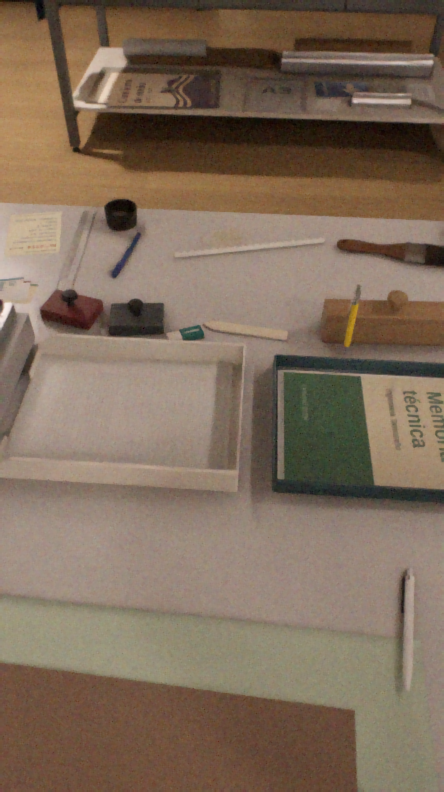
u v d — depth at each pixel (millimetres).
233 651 658
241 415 827
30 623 677
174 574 718
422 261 1128
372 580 714
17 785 572
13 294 1070
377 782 577
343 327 962
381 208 2952
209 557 733
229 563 728
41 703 620
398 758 590
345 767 583
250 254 1156
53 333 1004
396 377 922
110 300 1062
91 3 2808
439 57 4316
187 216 1246
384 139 3449
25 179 3130
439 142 3426
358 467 810
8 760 586
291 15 4939
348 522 766
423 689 633
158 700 622
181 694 626
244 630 672
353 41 3607
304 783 574
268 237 1195
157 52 3622
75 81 4001
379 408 880
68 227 1217
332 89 3371
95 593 702
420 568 724
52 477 801
